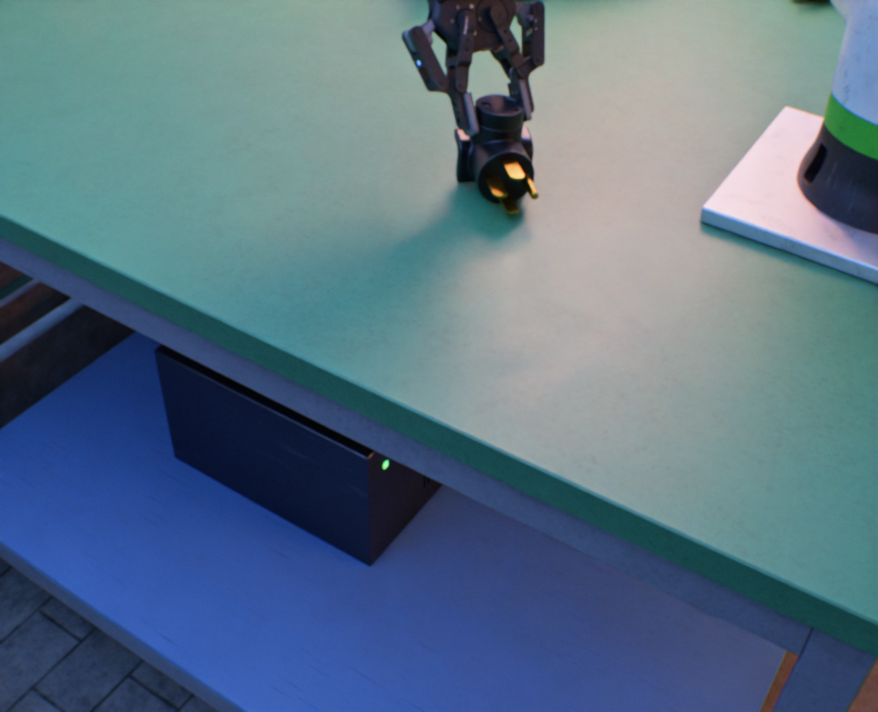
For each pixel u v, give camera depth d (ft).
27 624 5.080
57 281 2.935
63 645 4.997
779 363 2.459
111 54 3.750
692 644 4.270
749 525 2.047
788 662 5.091
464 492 2.395
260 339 2.460
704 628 4.336
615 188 3.084
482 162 2.894
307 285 2.632
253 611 4.321
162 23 4.000
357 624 4.294
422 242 2.808
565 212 2.962
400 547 4.633
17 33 3.908
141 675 4.892
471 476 2.348
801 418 2.306
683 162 3.235
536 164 3.179
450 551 4.626
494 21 2.857
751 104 3.609
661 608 4.415
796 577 1.945
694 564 2.051
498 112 2.888
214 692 4.032
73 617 5.134
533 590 4.471
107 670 4.902
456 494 4.901
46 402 5.280
